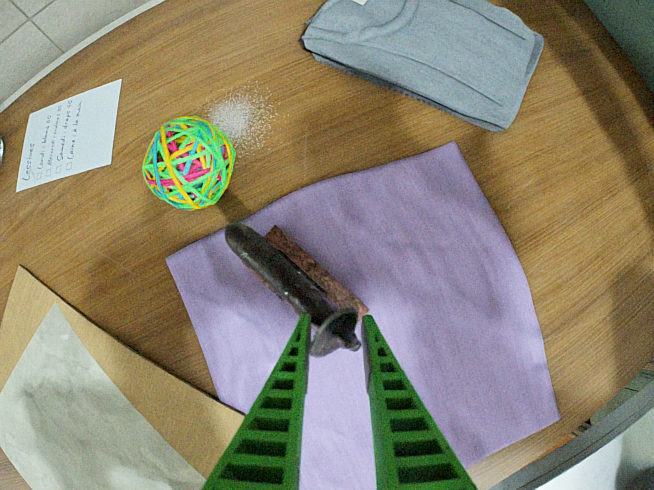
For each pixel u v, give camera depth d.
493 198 0.259
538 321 0.243
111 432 0.235
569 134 0.266
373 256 0.253
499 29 0.272
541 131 0.267
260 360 0.246
